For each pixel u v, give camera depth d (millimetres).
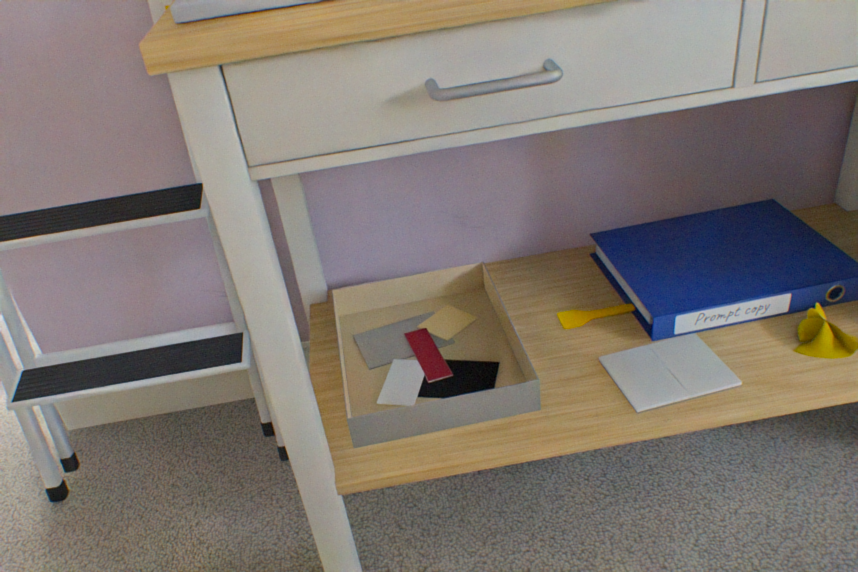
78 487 1226
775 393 900
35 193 1115
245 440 1271
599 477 1107
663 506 1049
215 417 1331
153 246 1188
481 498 1102
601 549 1003
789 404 885
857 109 1161
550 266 1202
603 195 1239
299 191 1087
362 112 615
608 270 1166
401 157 1157
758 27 617
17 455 1312
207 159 618
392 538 1061
